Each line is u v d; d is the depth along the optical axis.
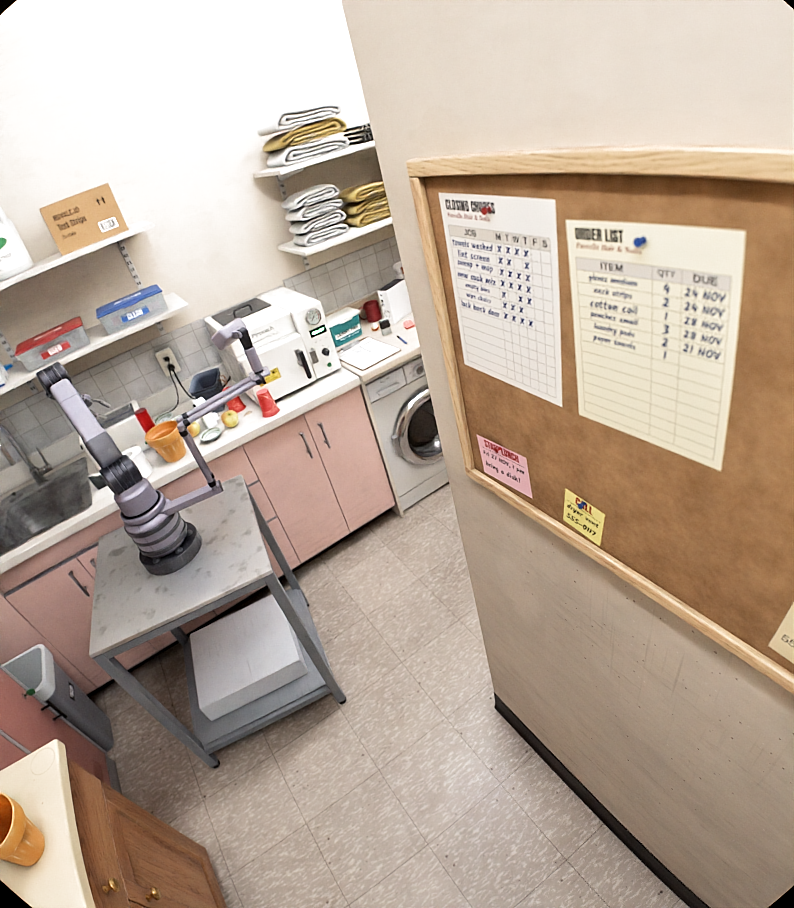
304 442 2.190
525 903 1.299
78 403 1.432
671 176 0.422
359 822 1.588
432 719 1.833
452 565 2.408
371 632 2.206
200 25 1.857
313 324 2.138
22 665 1.825
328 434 2.289
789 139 0.335
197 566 1.585
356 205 2.269
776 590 0.534
